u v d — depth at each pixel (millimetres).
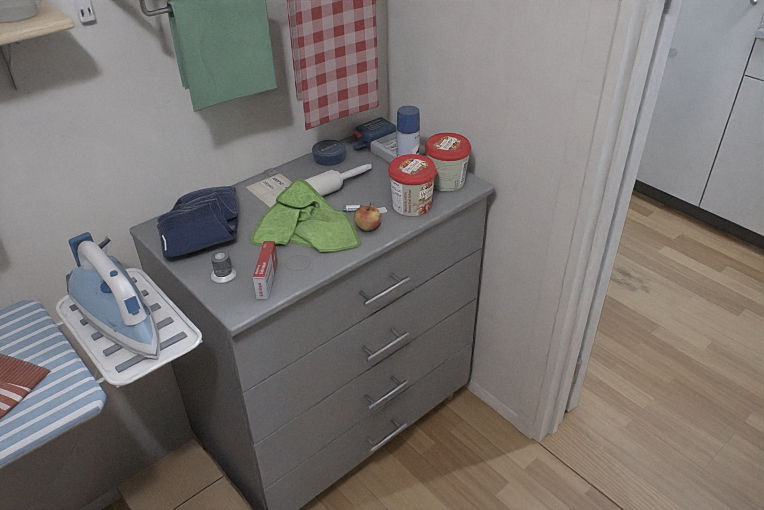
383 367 1781
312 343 1524
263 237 1521
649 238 2944
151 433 1938
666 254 2854
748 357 2386
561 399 2021
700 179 2888
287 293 1380
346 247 1496
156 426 1939
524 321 1908
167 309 1350
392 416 1942
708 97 2710
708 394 2255
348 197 1661
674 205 3117
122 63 1381
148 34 1389
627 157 1608
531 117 1570
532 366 1948
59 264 1495
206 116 1573
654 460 2053
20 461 1673
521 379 2036
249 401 1468
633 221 3046
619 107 1418
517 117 1603
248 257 1475
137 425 1886
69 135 1376
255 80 1410
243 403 1469
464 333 2004
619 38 1314
